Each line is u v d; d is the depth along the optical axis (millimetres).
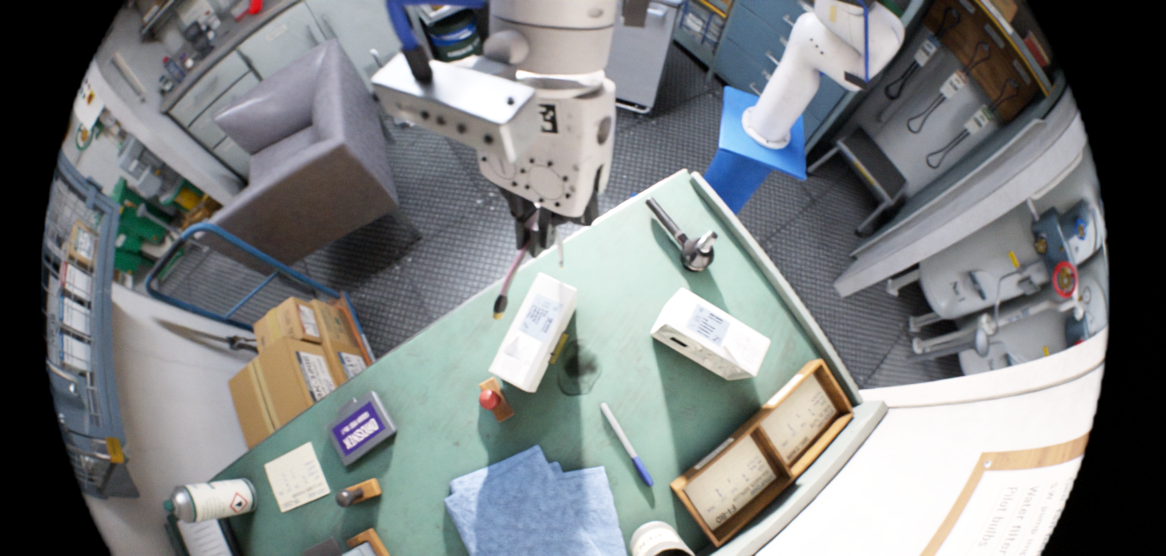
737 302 557
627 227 594
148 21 521
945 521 179
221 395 852
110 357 287
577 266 573
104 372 261
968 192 821
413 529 449
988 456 184
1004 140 625
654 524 451
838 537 301
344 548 430
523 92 137
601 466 484
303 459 469
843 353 1438
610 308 553
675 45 2014
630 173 1697
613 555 432
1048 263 530
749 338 447
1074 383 100
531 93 137
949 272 1109
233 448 786
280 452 471
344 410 485
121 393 421
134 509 287
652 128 1786
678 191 616
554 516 435
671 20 1209
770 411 472
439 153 1734
